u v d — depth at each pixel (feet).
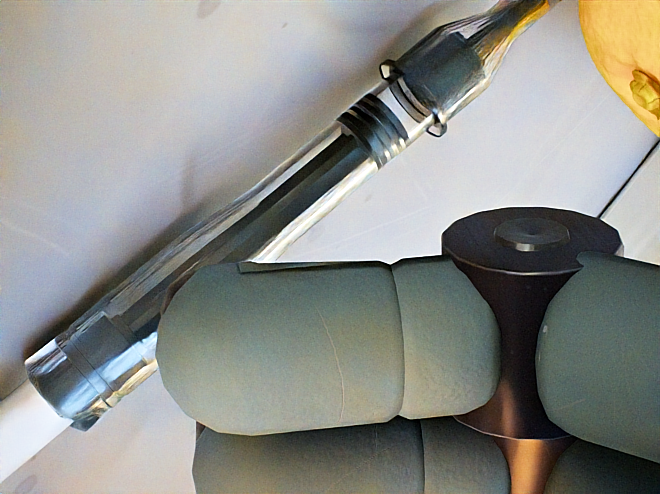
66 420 0.684
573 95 0.931
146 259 0.712
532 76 0.870
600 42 0.746
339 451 0.384
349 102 0.743
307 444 0.384
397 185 0.846
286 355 0.344
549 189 1.013
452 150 0.864
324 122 0.739
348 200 0.816
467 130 0.859
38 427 0.677
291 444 0.383
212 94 0.655
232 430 0.357
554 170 0.995
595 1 0.736
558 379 0.343
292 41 0.669
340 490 0.384
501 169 0.933
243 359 0.343
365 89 0.745
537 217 0.378
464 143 0.869
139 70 0.606
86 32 0.567
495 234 0.365
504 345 0.354
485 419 0.364
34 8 0.538
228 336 0.344
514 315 0.350
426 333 0.349
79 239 0.661
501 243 0.361
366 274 0.354
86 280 0.688
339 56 0.706
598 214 1.118
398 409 0.359
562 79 0.902
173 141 0.659
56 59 0.566
